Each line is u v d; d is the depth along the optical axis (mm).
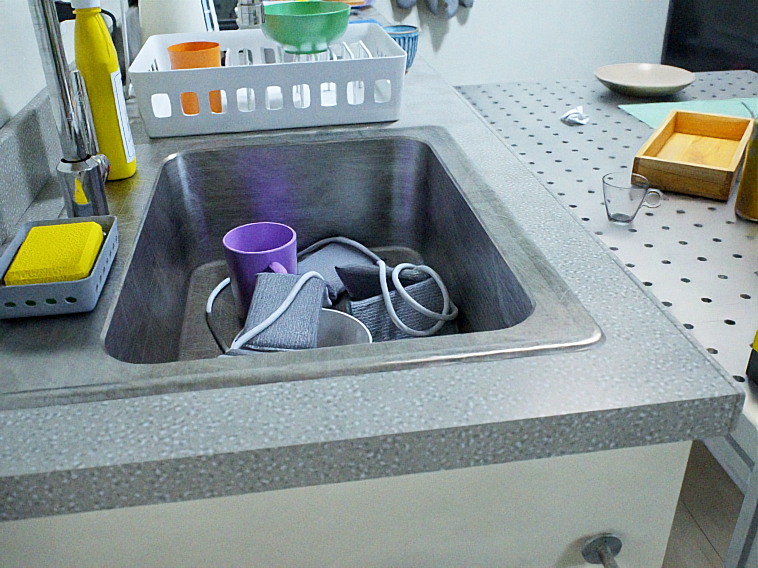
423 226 1060
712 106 1601
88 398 521
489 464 509
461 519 531
